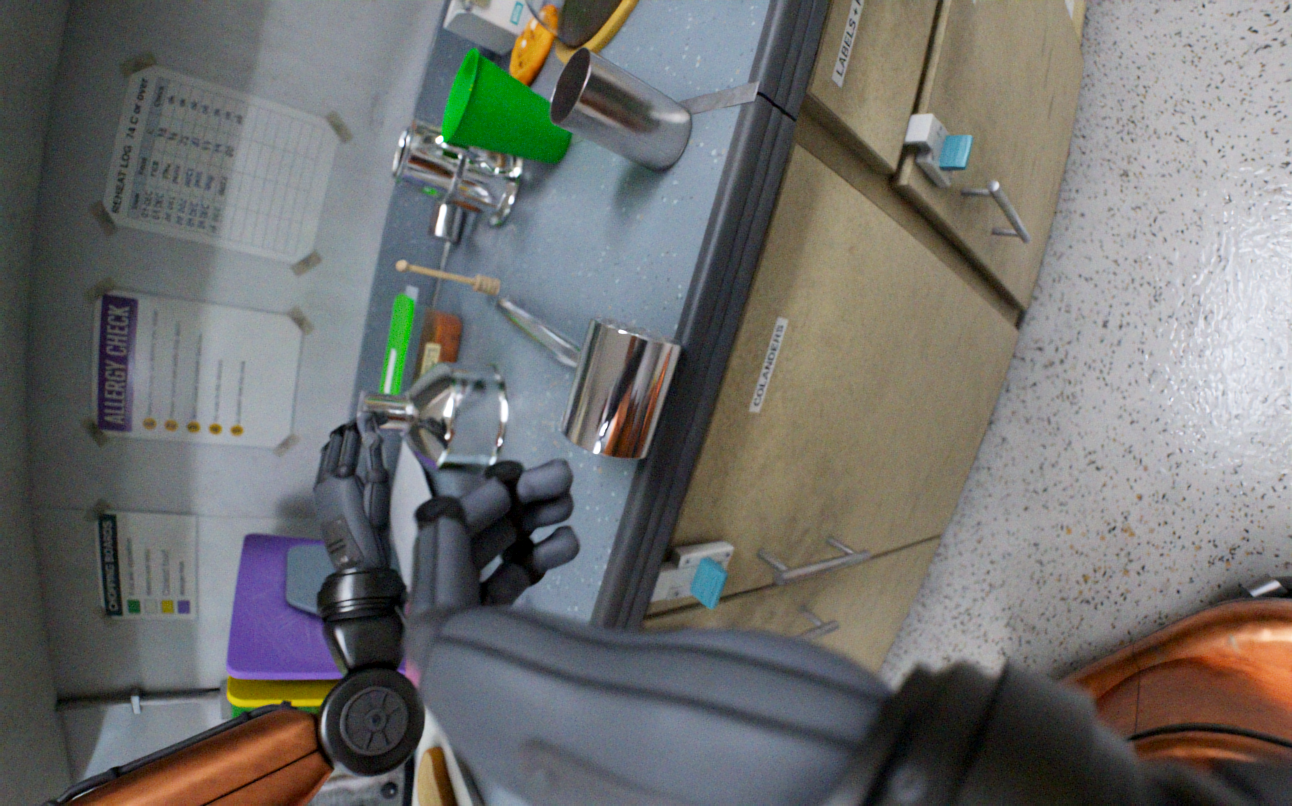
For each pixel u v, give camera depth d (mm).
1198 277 607
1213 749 274
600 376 247
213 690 731
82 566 573
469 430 445
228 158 570
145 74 483
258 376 667
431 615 89
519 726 69
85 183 480
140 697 646
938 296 508
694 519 372
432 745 517
